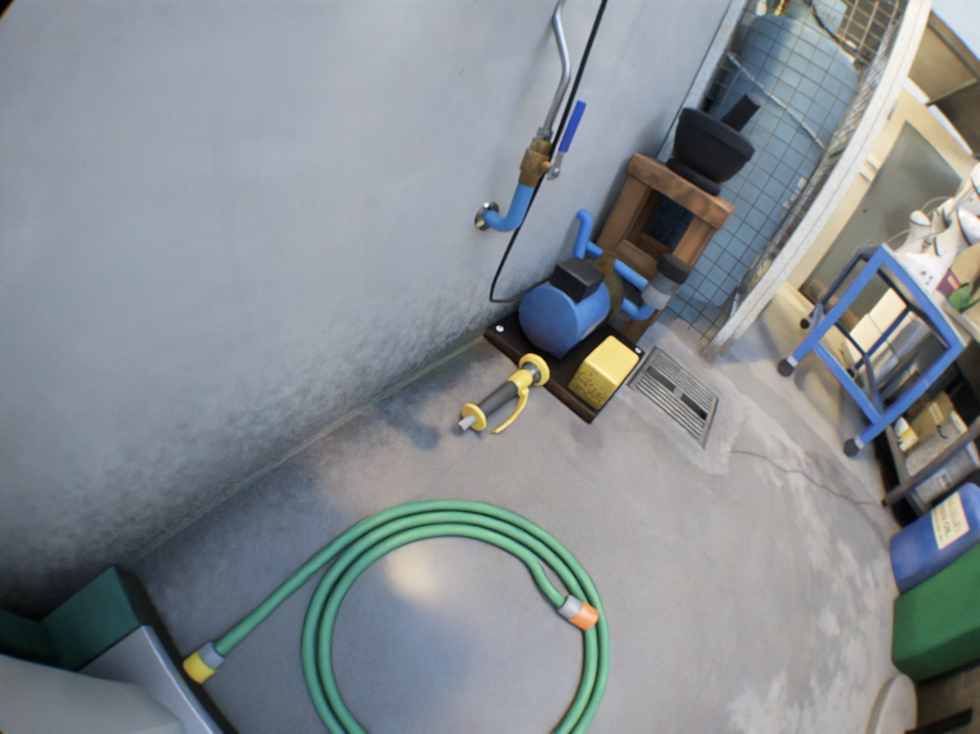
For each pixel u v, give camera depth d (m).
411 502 0.457
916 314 0.930
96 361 0.157
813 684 0.359
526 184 0.397
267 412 0.373
